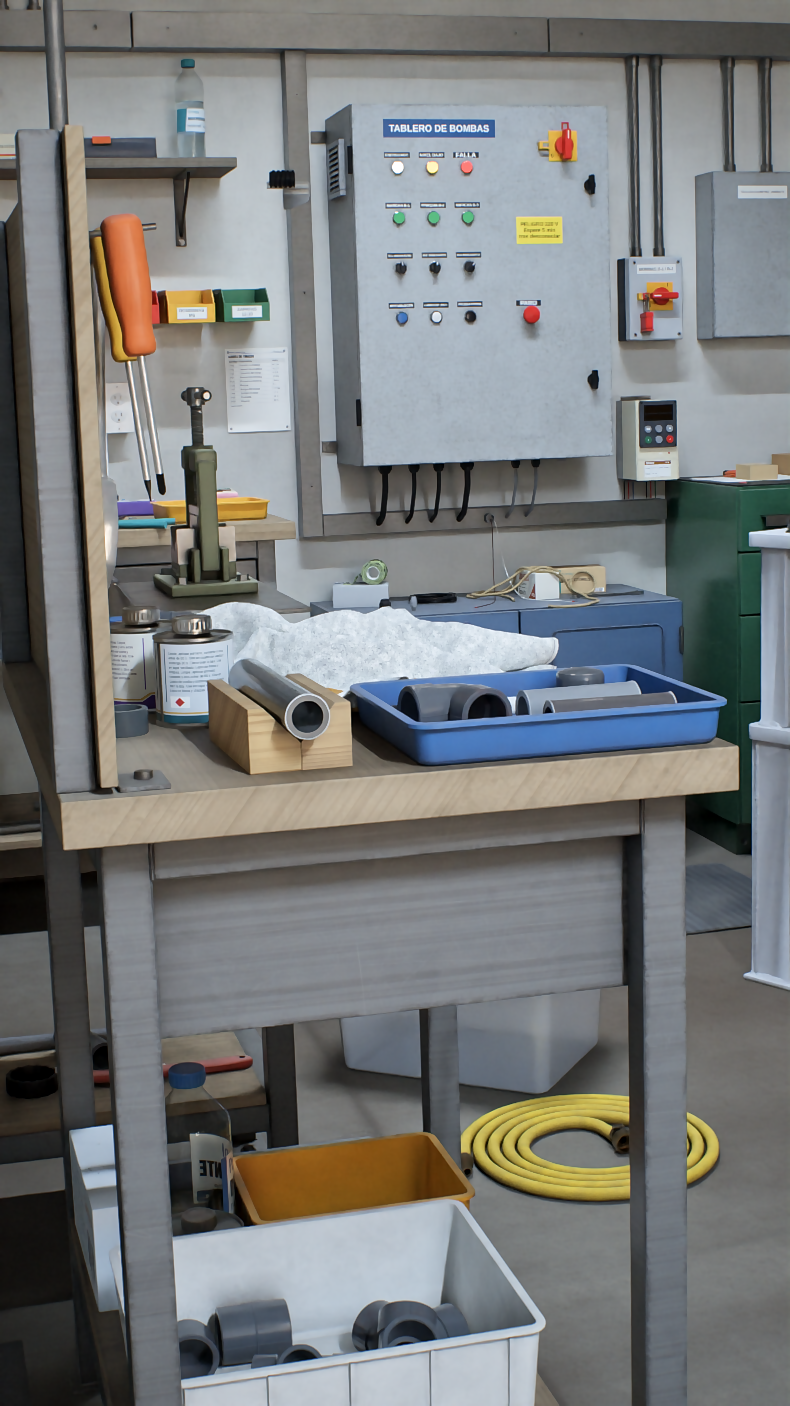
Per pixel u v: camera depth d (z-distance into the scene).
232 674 1.598
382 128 4.214
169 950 1.472
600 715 1.463
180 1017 1.482
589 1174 2.723
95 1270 1.927
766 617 3.493
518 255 4.335
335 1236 1.862
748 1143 2.848
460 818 1.480
